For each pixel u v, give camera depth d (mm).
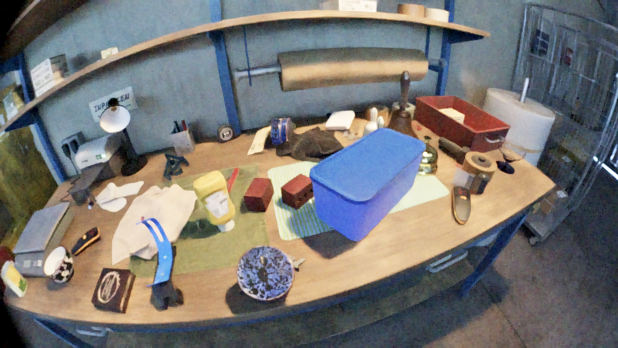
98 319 280
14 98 284
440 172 688
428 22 655
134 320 307
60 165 682
